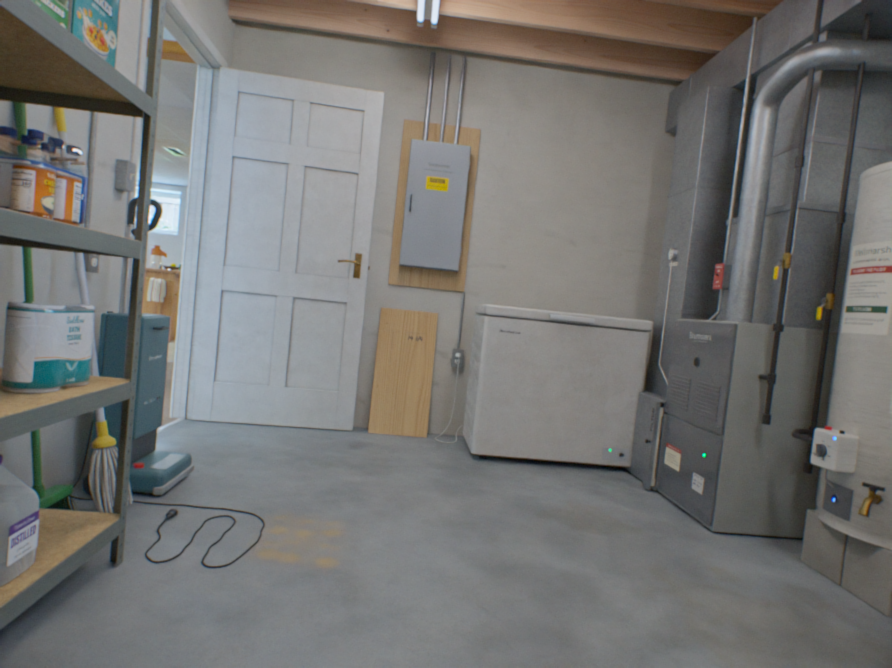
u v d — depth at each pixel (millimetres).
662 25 3170
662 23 3169
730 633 1595
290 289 3446
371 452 3114
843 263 2363
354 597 1581
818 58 2191
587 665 1378
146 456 2332
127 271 2235
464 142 3637
